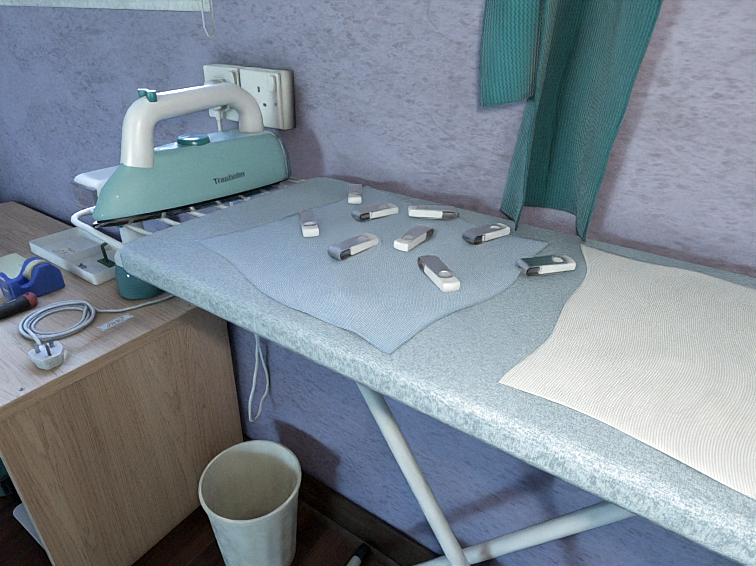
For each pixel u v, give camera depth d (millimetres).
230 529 950
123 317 993
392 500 1058
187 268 479
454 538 616
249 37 790
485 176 655
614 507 522
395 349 369
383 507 1087
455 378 343
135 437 1007
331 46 711
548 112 573
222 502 1103
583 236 550
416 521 1038
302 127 800
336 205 645
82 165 1259
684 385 342
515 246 543
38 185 1454
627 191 564
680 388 339
